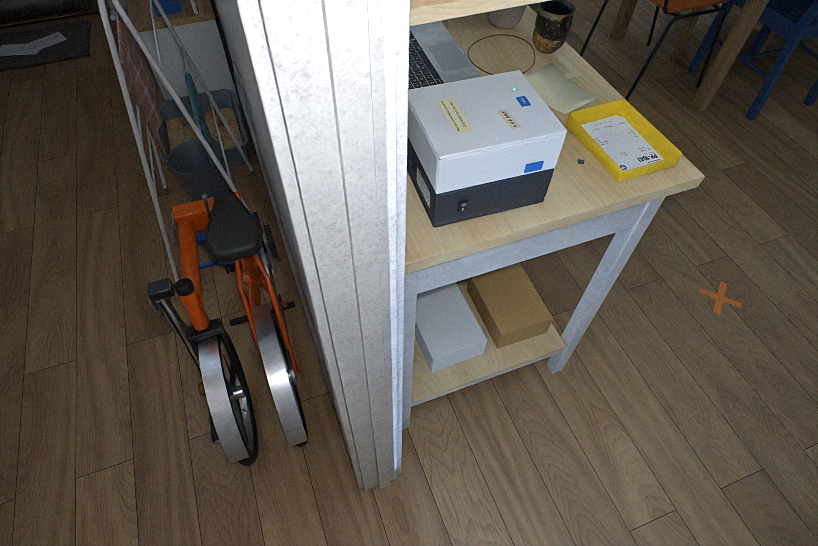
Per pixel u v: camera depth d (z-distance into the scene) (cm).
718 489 149.7
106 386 165.7
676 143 242.3
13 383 165.8
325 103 43.6
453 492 148.1
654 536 142.0
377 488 148.4
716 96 265.2
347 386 88.9
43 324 178.9
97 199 214.9
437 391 145.3
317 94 42.6
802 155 238.6
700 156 237.0
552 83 115.0
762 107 260.2
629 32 301.8
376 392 92.4
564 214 91.5
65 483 147.9
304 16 37.3
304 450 154.5
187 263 133.9
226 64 237.0
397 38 42.2
